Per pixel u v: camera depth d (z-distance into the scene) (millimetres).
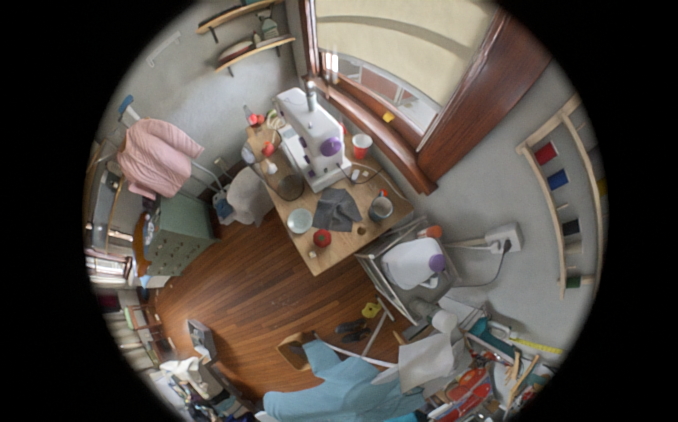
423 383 273
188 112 459
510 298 261
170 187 541
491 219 298
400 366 316
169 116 344
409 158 476
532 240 169
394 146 487
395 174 659
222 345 910
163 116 298
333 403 236
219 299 1091
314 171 516
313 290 1194
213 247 1242
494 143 195
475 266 430
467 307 563
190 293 1050
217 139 847
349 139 701
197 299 1045
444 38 105
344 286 1212
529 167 133
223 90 542
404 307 477
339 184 631
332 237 573
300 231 560
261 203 1022
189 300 1018
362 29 214
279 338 1038
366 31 215
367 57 316
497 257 310
